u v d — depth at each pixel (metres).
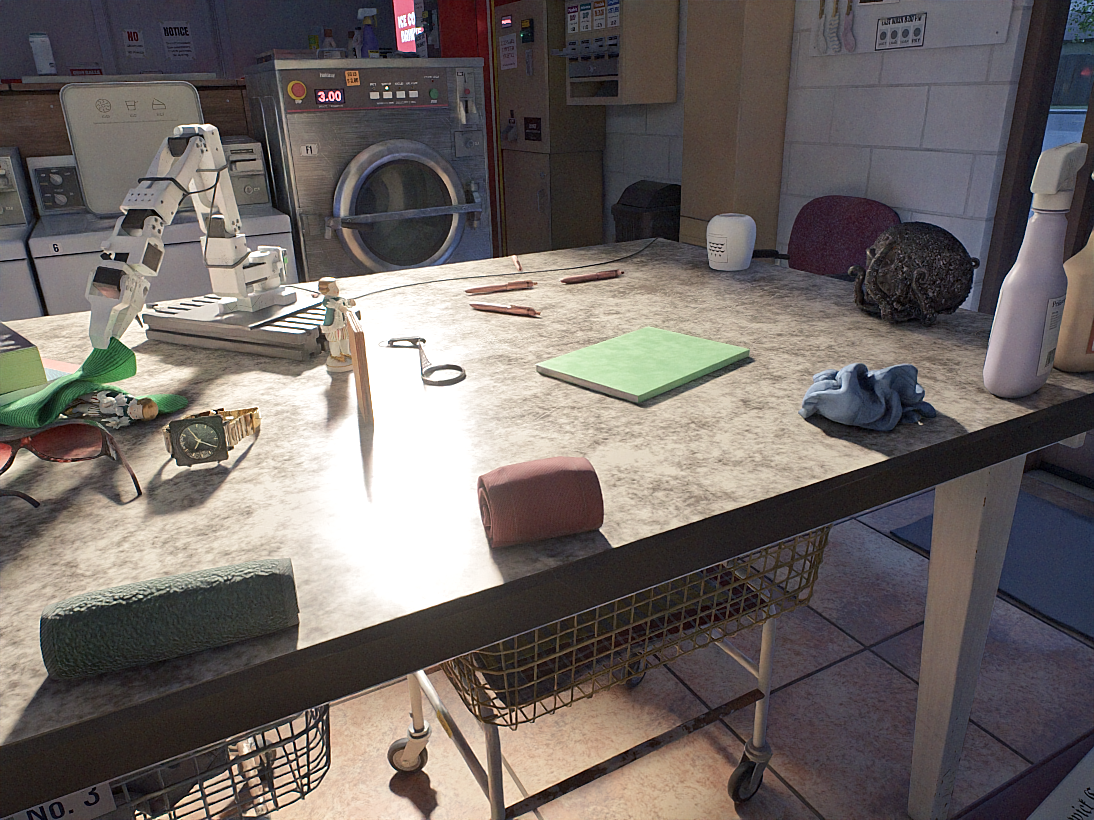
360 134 2.465
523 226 4.630
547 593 0.593
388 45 6.970
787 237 3.315
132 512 0.695
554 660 1.156
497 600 0.573
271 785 0.897
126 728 0.471
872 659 1.824
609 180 4.410
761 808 1.457
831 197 2.958
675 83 3.728
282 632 0.532
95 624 0.483
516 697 0.999
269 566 0.528
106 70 6.060
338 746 1.628
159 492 0.729
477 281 1.509
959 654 1.240
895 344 1.072
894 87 2.734
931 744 1.337
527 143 4.373
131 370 0.950
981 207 2.545
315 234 2.447
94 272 0.915
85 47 5.967
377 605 0.557
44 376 0.949
